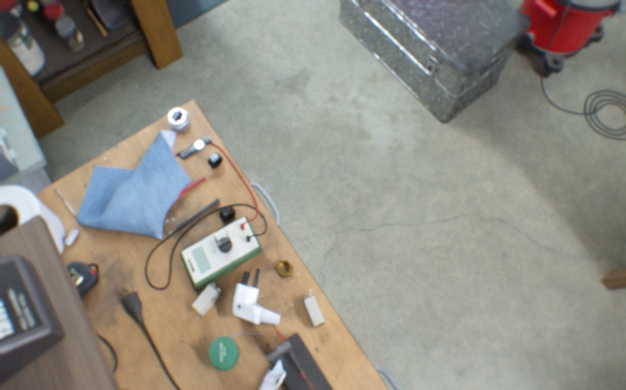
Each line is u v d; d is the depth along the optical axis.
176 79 2.267
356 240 1.914
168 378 0.862
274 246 0.970
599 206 1.973
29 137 1.062
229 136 2.128
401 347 1.735
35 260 0.602
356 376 0.863
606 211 1.963
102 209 1.004
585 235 1.918
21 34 1.890
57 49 2.082
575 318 1.777
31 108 1.989
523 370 1.700
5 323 0.505
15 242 0.613
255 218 0.997
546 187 2.012
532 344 1.738
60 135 2.134
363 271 1.858
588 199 1.987
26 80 1.885
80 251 0.967
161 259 0.959
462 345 1.737
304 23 2.416
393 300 1.809
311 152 2.091
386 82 2.253
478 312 1.788
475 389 1.673
